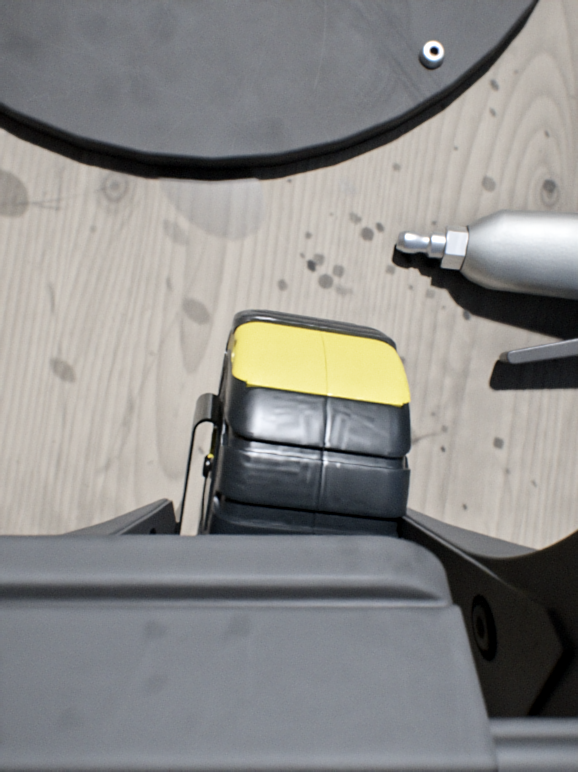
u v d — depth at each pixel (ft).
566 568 0.204
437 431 0.817
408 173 0.835
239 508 0.395
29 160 0.794
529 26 0.862
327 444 0.403
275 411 0.404
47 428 0.776
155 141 0.776
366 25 0.808
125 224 0.799
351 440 0.407
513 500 0.820
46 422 0.776
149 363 0.791
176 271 0.801
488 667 0.266
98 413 0.782
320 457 0.404
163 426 0.788
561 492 0.826
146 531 0.404
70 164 0.798
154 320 0.795
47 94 0.768
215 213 0.810
